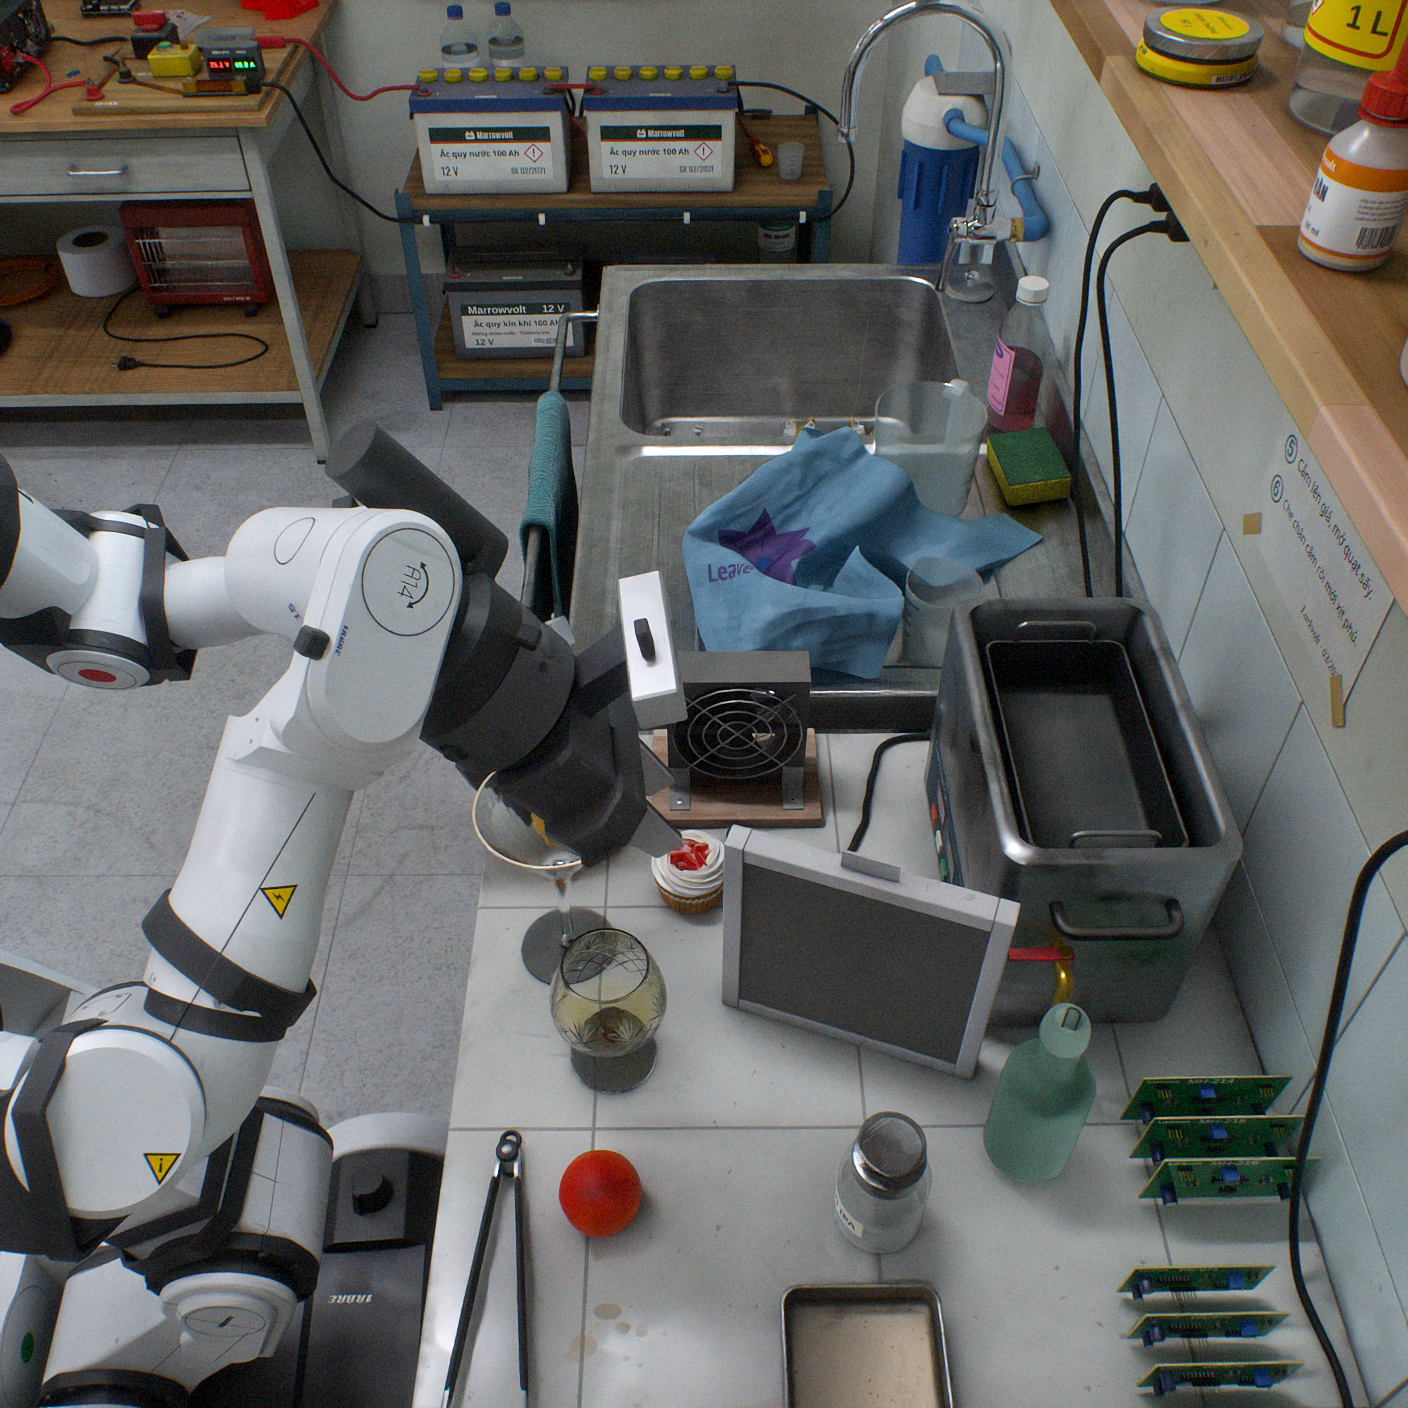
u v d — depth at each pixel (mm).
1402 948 810
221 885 592
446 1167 958
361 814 2236
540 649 678
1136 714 1021
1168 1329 839
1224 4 810
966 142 1863
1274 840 994
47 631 1015
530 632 652
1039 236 1588
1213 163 645
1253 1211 930
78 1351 1289
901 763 1231
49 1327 1415
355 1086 1882
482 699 656
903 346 1909
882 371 1941
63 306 3054
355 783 617
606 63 2974
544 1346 870
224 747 610
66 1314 1332
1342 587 886
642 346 1893
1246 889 1046
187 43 2588
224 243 2974
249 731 597
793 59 2969
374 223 3239
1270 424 1000
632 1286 897
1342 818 887
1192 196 621
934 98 1836
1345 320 539
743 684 1103
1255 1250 910
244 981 585
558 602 1566
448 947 2047
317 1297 1487
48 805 2252
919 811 1191
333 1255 1520
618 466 1533
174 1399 1309
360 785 623
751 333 1900
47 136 2421
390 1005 1975
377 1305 1481
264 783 597
